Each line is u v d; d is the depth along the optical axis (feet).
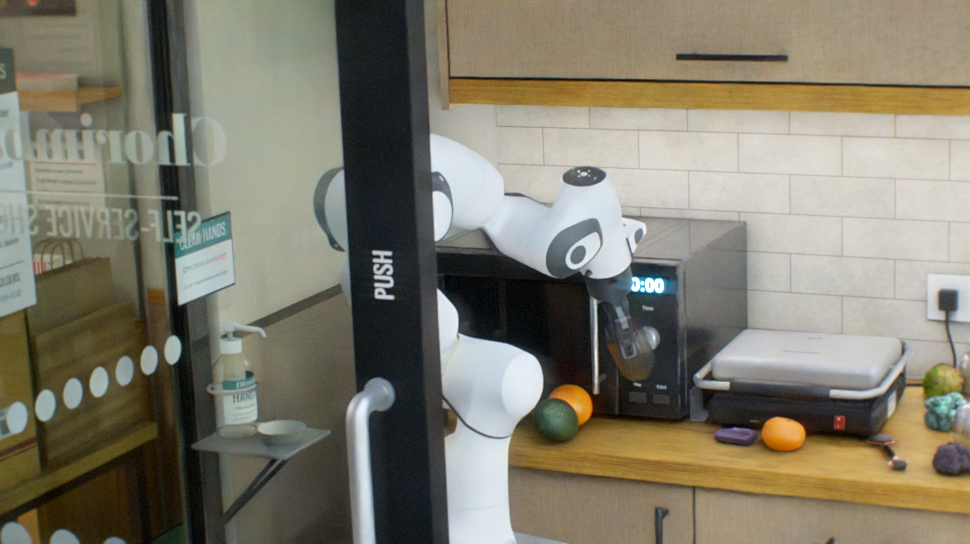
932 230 11.175
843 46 10.374
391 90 6.785
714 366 10.552
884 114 11.148
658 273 10.521
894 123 11.134
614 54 10.968
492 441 9.125
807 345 10.683
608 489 10.378
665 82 10.895
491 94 11.364
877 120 11.175
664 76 10.865
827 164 11.367
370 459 6.959
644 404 10.733
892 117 11.131
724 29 10.649
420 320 6.942
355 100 6.855
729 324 11.364
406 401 7.043
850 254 11.428
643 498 10.297
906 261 11.285
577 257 9.504
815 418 10.325
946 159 11.046
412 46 6.748
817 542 9.911
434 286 7.021
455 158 8.739
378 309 7.006
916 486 9.527
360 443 6.904
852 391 9.978
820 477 9.742
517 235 9.582
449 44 11.411
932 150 11.070
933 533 9.622
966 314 11.165
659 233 11.289
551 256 9.449
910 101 10.279
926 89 10.226
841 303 11.520
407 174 6.832
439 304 8.781
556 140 12.104
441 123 12.484
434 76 12.431
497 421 9.035
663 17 10.789
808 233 11.514
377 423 7.117
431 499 7.098
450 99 11.489
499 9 11.219
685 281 10.588
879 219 11.302
